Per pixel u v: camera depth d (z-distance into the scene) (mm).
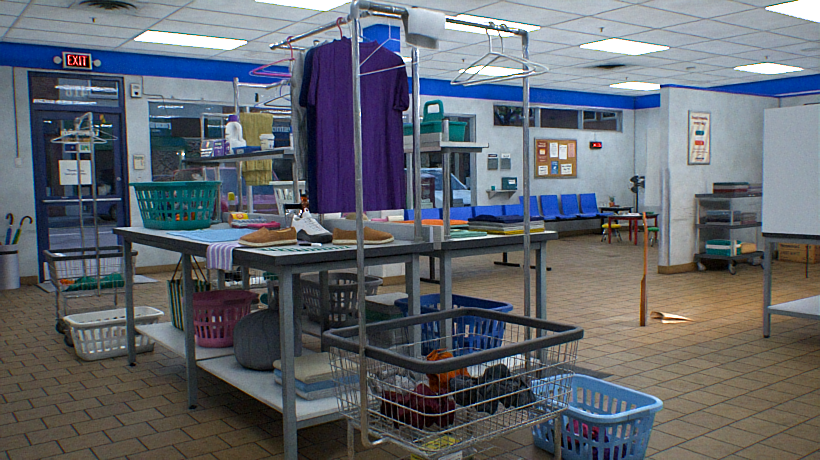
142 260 9415
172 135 9495
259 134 5594
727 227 8340
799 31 8588
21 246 8571
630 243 12473
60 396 4021
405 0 6763
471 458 2766
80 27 7670
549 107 13844
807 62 11021
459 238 3331
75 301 7305
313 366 3187
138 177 9332
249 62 10102
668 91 8348
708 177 8913
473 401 2416
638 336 5260
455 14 7376
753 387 3956
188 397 3753
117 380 4328
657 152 8619
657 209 15046
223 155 4273
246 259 2911
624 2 6980
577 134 14320
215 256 3135
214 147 4630
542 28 8148
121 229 4457
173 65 9529
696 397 3797
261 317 3528
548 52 9726
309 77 2921
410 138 3317
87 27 7676
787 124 4906
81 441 3308
